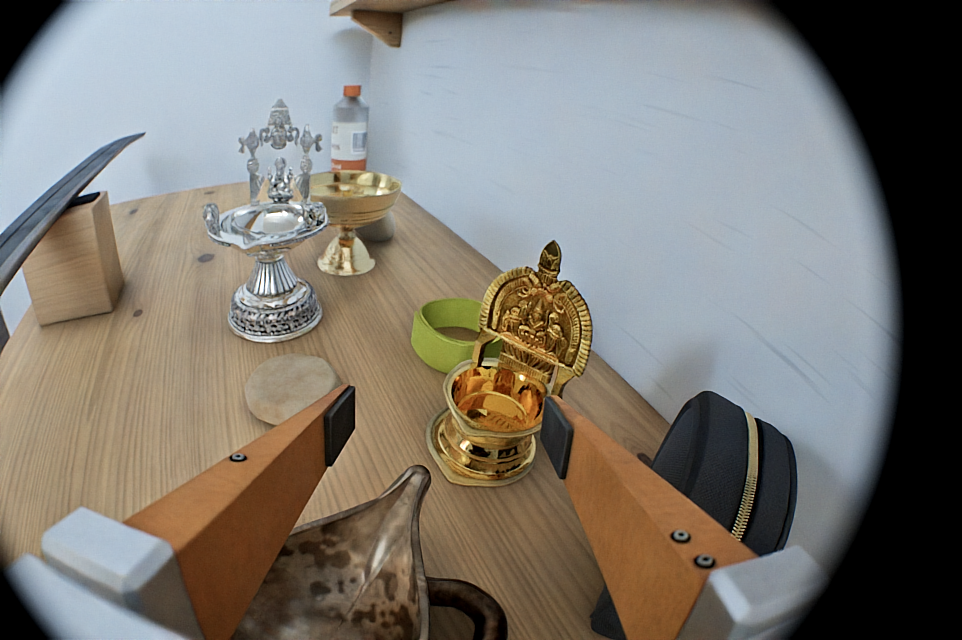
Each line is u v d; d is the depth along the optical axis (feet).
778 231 0.552
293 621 0.434
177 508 0.182
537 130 1.137
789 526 0.319
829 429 0.475
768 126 0.510
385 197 1.169
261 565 0.232
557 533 0.628
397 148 2.135
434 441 0.783
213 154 2.257
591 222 1.024
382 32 1.801
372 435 0.790
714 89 0.593
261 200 1.918
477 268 1.430
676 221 0.779
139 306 1.081
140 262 1.318
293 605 0.445
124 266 1.288
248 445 0.281
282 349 0.982
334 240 1.331
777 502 0.340
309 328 1.045
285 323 1.004
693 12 0.556
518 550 0.601
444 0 1.362
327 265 1.326
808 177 0.463
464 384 0.800
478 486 0.708
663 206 0.803
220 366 0.908
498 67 1.227
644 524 0.201
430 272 1.375
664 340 0.864
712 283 0.720
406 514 0.505
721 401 0.475
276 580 0.444
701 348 0.767
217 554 0.179
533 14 1.000
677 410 0.843
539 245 1.241
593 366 1.022
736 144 0.591
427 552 0.594
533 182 1.209
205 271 1.282
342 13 1.788
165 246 1.438
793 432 0.555
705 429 0.431
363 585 0.477
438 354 0.945
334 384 0.821
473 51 1.331
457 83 1.479
